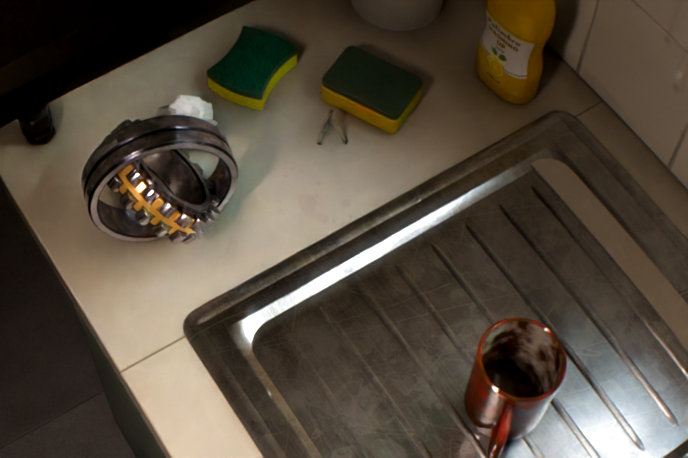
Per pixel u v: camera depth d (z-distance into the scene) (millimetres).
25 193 1142
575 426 913
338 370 988
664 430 895
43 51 2355
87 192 1003
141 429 1525
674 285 947
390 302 1008
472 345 971
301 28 1173
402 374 973
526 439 919
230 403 989
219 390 999
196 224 992
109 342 1044
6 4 2209
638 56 958
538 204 1021
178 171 1057
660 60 928
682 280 946
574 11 1020
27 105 1137
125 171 975
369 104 1070
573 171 1025
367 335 998
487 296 990
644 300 953
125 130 968
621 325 947
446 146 1067
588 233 996
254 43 1140
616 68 1003
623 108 1026
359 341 997
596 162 1022
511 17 975
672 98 939
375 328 999
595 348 943
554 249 996
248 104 1131
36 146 1168
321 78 1136
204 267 1060
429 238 1029
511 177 1039
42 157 1160
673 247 963
